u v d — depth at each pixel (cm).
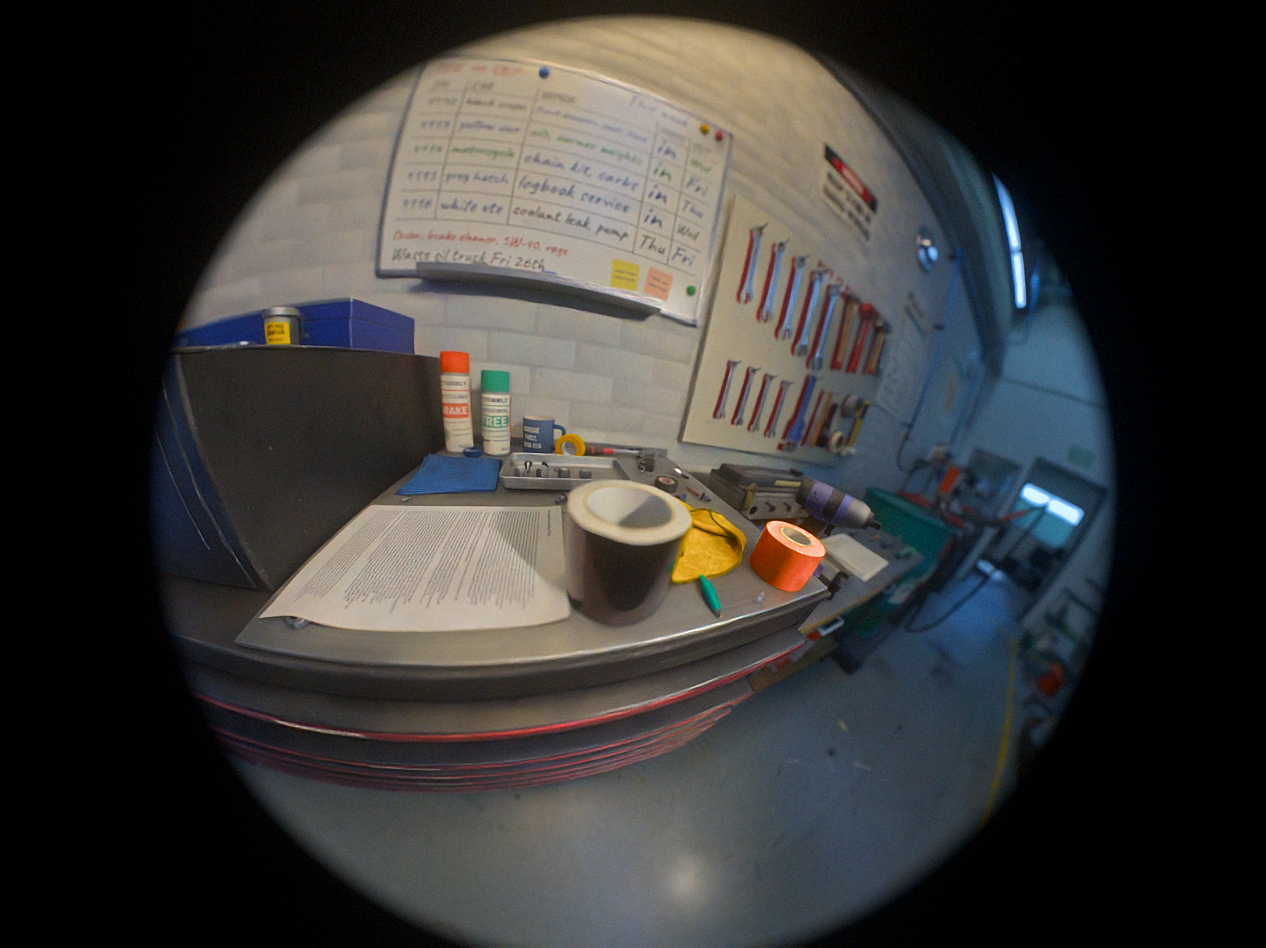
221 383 6.5
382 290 37.9
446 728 13.7
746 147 39.4
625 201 43.3
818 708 91.5
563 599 20.7
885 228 59.4
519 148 30.2
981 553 198.6
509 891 26.3
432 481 35.3
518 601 20.2
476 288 45.8
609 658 17.7
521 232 41.5
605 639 18.6
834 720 84.8
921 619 151.0
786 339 72.6
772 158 41.8
